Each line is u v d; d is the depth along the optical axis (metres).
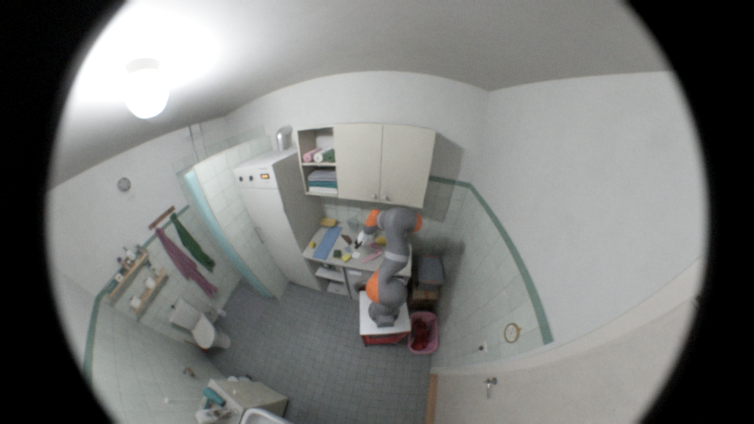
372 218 1.122
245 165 0.924
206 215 0.758
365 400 0.833
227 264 1.583
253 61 0.313
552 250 0.345
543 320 0.277
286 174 1.019
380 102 1.008
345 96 1.001
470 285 1.022
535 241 0.462
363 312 1.018
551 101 0.237
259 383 0.661
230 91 0.512
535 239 0.463
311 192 1.336
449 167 1.246
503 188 0.769
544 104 0.286
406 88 0.900
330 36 0.312
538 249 0.433
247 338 1.133
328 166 1.433
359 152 1.019
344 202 1.667
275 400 0.512
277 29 0.171
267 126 1.203
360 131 0.924
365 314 1.006
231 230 0.995
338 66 0.696
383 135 0.920
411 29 0.266
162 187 0.491
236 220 1.052
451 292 1.349
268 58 0.348
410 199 1.182
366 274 1.432
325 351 1.287
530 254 0.483
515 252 0.596
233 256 1.090
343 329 1.552
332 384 0.958
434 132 0.845
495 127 0.783
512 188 0.673
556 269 0.302
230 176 0.905
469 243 1.195
